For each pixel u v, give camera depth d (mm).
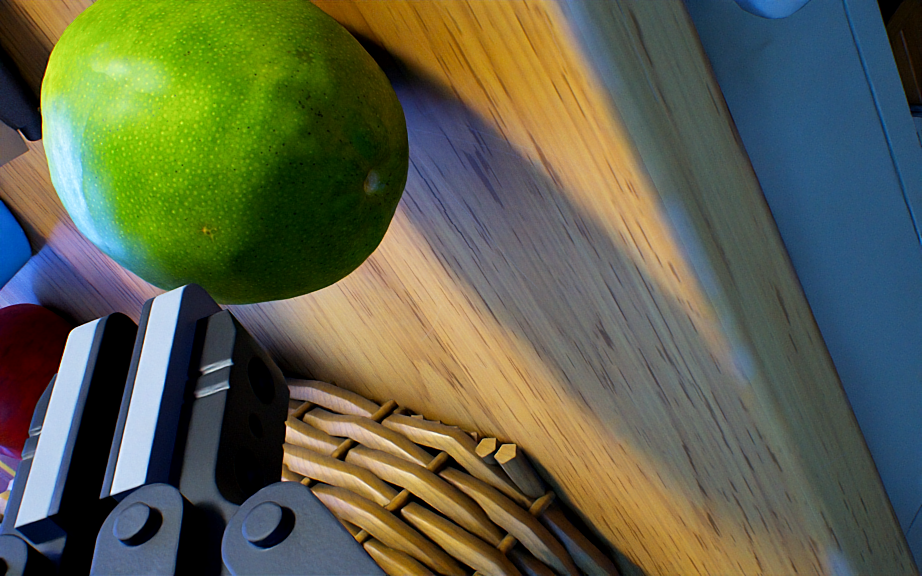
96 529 164
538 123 217
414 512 337
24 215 465
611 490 328
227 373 168
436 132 240
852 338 362
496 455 342
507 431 340
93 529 163
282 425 176
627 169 212
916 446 404
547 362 291
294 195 201
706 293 230
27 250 489
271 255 205
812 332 256
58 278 509
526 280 265
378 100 211
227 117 197
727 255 230
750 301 238
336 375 391
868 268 361
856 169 347
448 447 347
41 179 418
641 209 219
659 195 215
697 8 284
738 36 297
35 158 404
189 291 179
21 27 325
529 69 207
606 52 197
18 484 172
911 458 403
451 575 328
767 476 269
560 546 346
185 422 165
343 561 130
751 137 308
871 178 353
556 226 241
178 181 199
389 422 365
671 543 331
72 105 206
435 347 325
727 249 229
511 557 338
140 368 170
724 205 226
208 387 167
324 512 136
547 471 345
